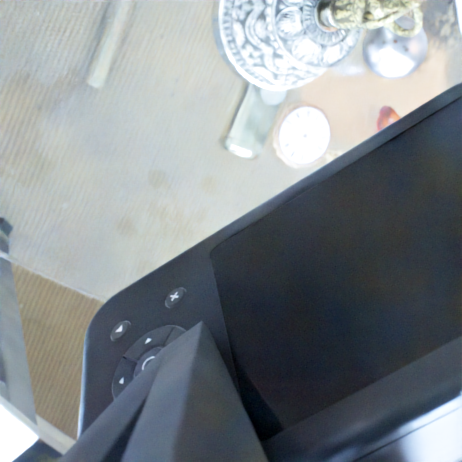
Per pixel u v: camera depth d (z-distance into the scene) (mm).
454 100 119
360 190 115
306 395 89
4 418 464
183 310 119
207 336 99
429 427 81
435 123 117
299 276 108
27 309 1125
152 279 133
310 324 98
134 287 135
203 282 122
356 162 122
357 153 124
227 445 63
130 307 130
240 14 360
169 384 76
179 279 127
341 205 115
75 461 79
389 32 397
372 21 280
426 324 86
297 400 89
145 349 117
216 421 66
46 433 1028
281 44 344
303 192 125
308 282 105
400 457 83
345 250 106
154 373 95
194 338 94
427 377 80
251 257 119
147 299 129
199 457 54
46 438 1027
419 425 80
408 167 112
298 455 83
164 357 99
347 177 120
